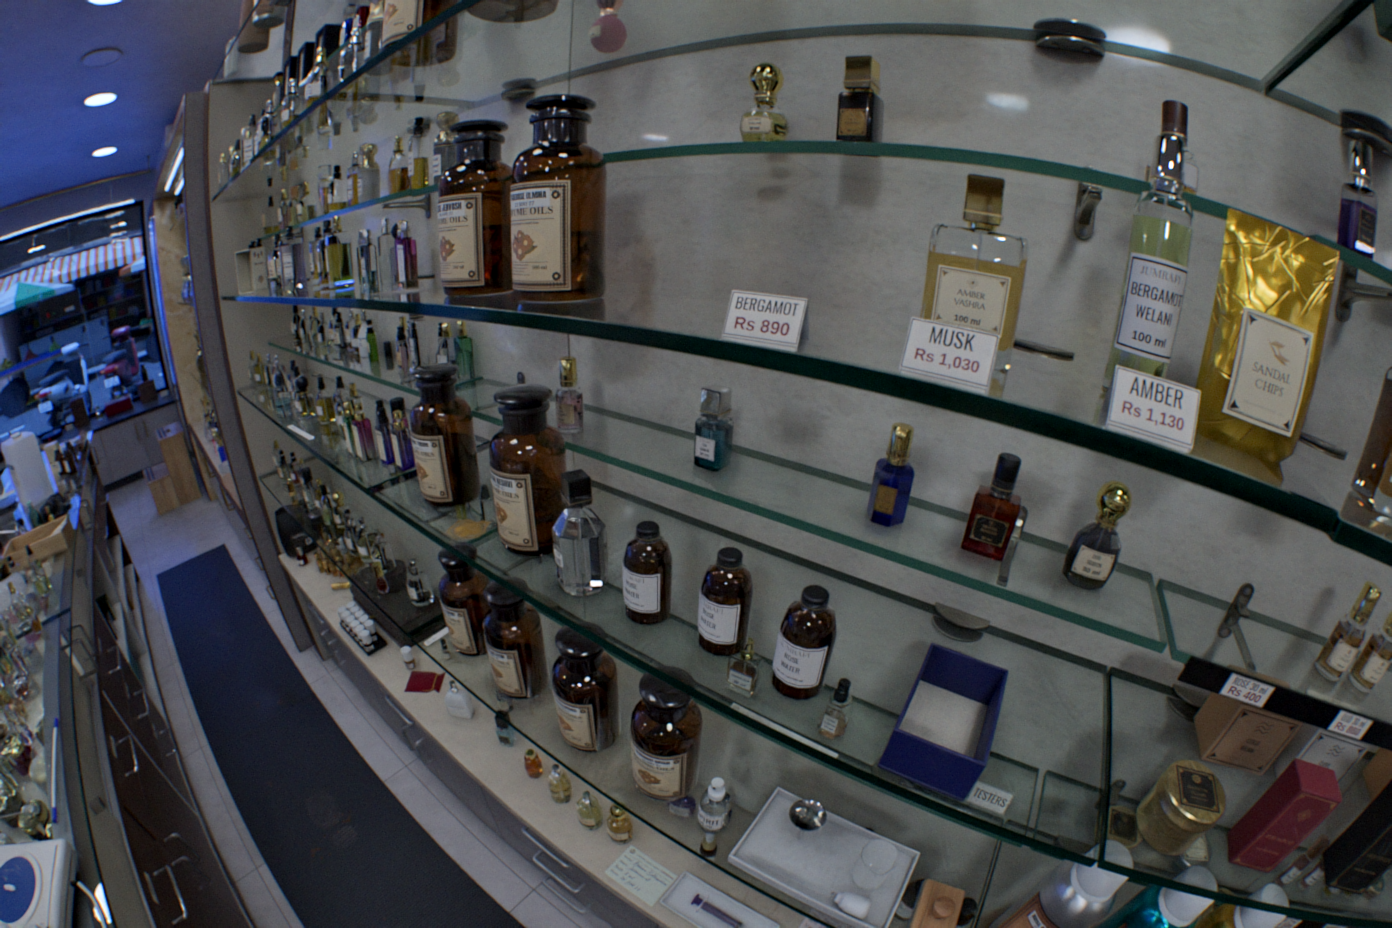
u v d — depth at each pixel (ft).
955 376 0.873
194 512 8.850
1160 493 1.281
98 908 0.842
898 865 1.816
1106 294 1.210
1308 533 0.978
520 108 2.141
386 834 3.994
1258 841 0.703
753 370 1.985
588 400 2.541
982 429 1.574
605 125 1.936
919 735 1.321
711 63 1.597
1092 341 1.281
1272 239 0.547
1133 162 1.018
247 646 5.838
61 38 1.843
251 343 4.298
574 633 2.206
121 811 1.737
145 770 2.581
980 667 1.380
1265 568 1.100
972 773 1.086
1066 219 1.201
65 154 4.801
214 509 9.035
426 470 2.292
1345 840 0.558
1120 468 1.342
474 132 1.542
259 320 4.298
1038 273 1.309
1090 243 1.186
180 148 4.158
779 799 2.146
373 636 4.094
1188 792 0.862
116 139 5.580
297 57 2.755
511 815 3.455
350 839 3.852
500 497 1.967
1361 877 0.449
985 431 1.570
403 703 3.590
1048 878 1.247
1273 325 0.574
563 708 2.232
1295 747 0.897
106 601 4.087
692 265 1.967
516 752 3.335
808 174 1.590
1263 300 0.580
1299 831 0.619
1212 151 0.858
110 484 9.311
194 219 3.600
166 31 3.125
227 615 6.300
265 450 4.739
